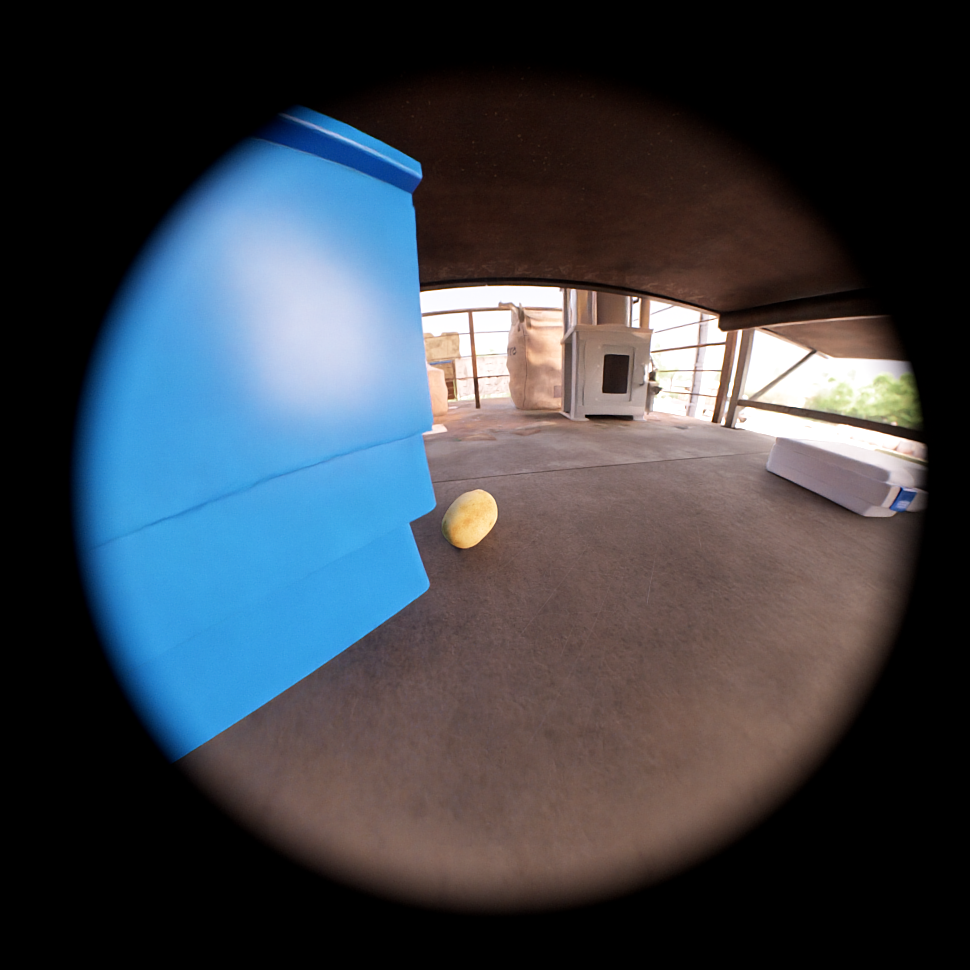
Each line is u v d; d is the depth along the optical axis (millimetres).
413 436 95
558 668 127
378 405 76
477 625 163
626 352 927
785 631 103
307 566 69
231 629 77
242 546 51
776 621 113
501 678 124
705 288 504
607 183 218
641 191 221
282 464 56
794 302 377
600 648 135
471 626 162
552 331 1435
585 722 94
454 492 397
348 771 69
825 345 617
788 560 160
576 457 538
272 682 95
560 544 248
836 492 224
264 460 51
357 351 64
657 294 664
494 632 156
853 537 153
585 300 854
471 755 83
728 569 173
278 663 98
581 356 960
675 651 120
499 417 1374
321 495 70
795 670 78
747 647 105
